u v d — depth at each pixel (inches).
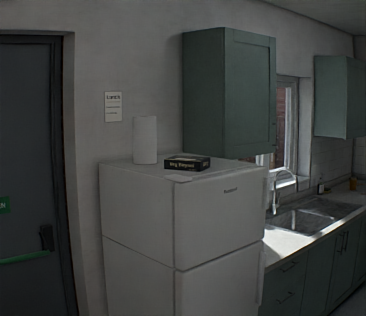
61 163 78.26
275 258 81.97
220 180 64.48
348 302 123.54
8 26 61.16
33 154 75.32
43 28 65.87
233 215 67.82
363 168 156.46
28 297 76.53
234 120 84.51
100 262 79.96
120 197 71.42
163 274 64.65
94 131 76.07
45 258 79.00
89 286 78.53
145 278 68.65
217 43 81.02
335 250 105.43
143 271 68.83
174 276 63.42
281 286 86.51
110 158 79.26
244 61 84.87
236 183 67.36
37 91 74.34
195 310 64.17
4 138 70.68
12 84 70.46
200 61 85.15
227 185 65.81
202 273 64.17
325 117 129.18
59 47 74.73
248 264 72.79
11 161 72.17
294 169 136.64
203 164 68.38
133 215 69.02
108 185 74.00
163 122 87.56
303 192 131.52
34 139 75.13
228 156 83.92
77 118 73.20
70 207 78.06
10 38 67.28
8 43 68.51
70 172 76.26
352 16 115.62
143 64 82.10
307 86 130.85
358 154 157.70
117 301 77.16
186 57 88.15
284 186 122.53
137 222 68.37
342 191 138.71
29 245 76.23
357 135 131.57
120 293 75.80
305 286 95.34
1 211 71.46
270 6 110.12
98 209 78.51
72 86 72.45
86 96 73.95
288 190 125.82
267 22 109.67
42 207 77.74
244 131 87.19
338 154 149.15
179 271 62.10
